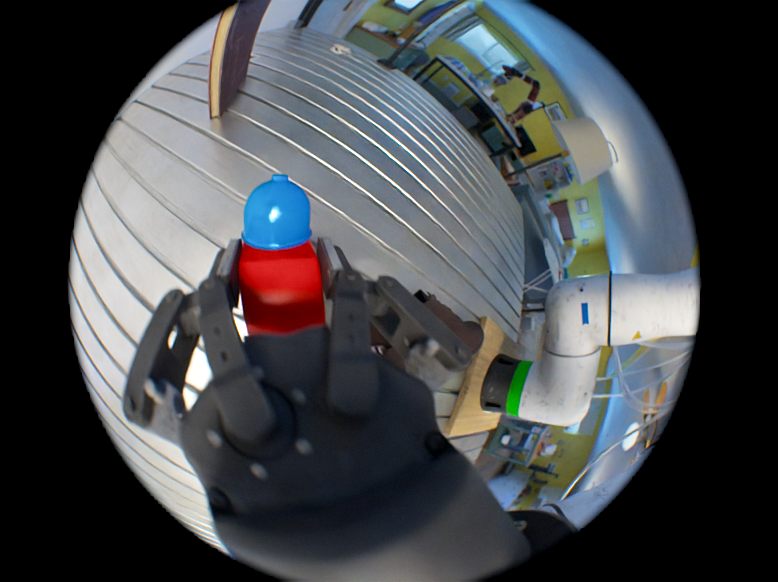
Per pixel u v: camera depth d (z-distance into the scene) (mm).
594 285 182
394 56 318
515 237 599
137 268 87
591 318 174
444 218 356
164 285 113
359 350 54
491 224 480
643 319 82
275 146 193
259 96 170
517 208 682
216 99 104
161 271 111
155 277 105
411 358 74
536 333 3426
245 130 166
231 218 164
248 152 172
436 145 390
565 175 2751
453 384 326
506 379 321
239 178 168
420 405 51
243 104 157
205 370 131
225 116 143
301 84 211
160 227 109
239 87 144
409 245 297
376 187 275
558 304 241
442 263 336
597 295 170
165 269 115
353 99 271
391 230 281
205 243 146
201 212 142
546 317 276
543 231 1413
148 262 99
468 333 246
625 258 1622
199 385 122
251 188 177
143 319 89
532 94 949
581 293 201
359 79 288
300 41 196
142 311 89
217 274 64
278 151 195
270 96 181
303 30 194
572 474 1243
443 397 308
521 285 574
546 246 1095
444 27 1062
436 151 384
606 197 1967
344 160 249
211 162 144
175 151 106
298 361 51
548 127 2103
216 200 153
